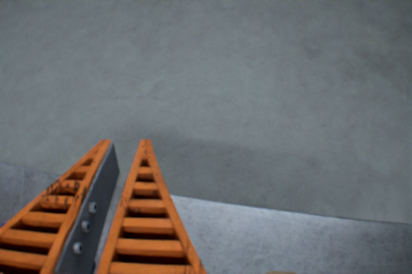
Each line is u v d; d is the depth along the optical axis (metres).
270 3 1.767
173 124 1.438
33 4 1.881
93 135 1.429
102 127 1.446
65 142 1.419
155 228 0.099
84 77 1.580
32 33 1.755
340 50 1.597
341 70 1.539
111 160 0.138
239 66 1.567
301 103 1.461
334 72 1.535
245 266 0.331
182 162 1.355
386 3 1.766
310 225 0.347
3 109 1.520
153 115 1.462
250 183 1.303
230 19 1.716
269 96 1.484
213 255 0.338
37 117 1.487
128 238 0.103
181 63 1.589
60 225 0.102
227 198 1.279
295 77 1.527
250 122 1.427
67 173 0.122
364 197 1.250
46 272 0.084
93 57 1.637
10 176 0.387
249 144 1.380
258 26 1.686
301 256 0.333
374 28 1.668
